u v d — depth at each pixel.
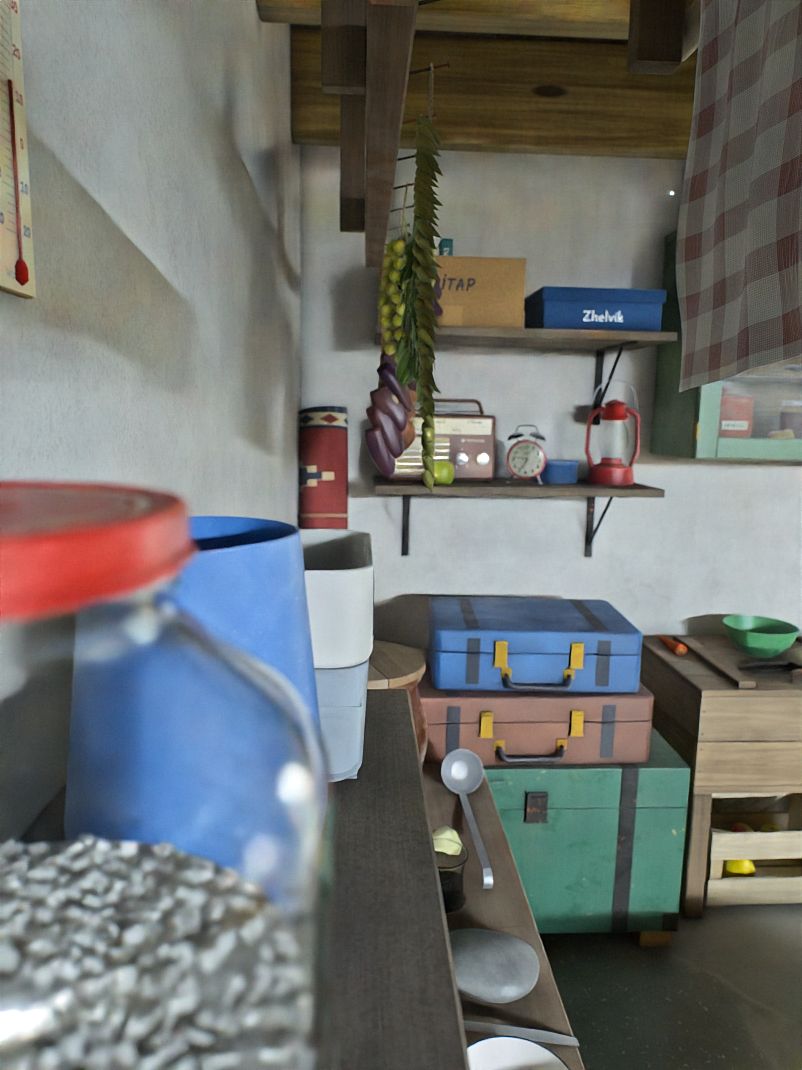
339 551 0.569
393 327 1.173
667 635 2.275
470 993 0.970
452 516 2.199
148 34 0.604
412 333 0.873
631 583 2.262
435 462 1.921
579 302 1.869
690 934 1.875
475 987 0.968
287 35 1.658
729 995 1.679
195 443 0.788
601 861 1.774
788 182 0.487
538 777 1.730
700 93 0.609
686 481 2.220
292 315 1.837
